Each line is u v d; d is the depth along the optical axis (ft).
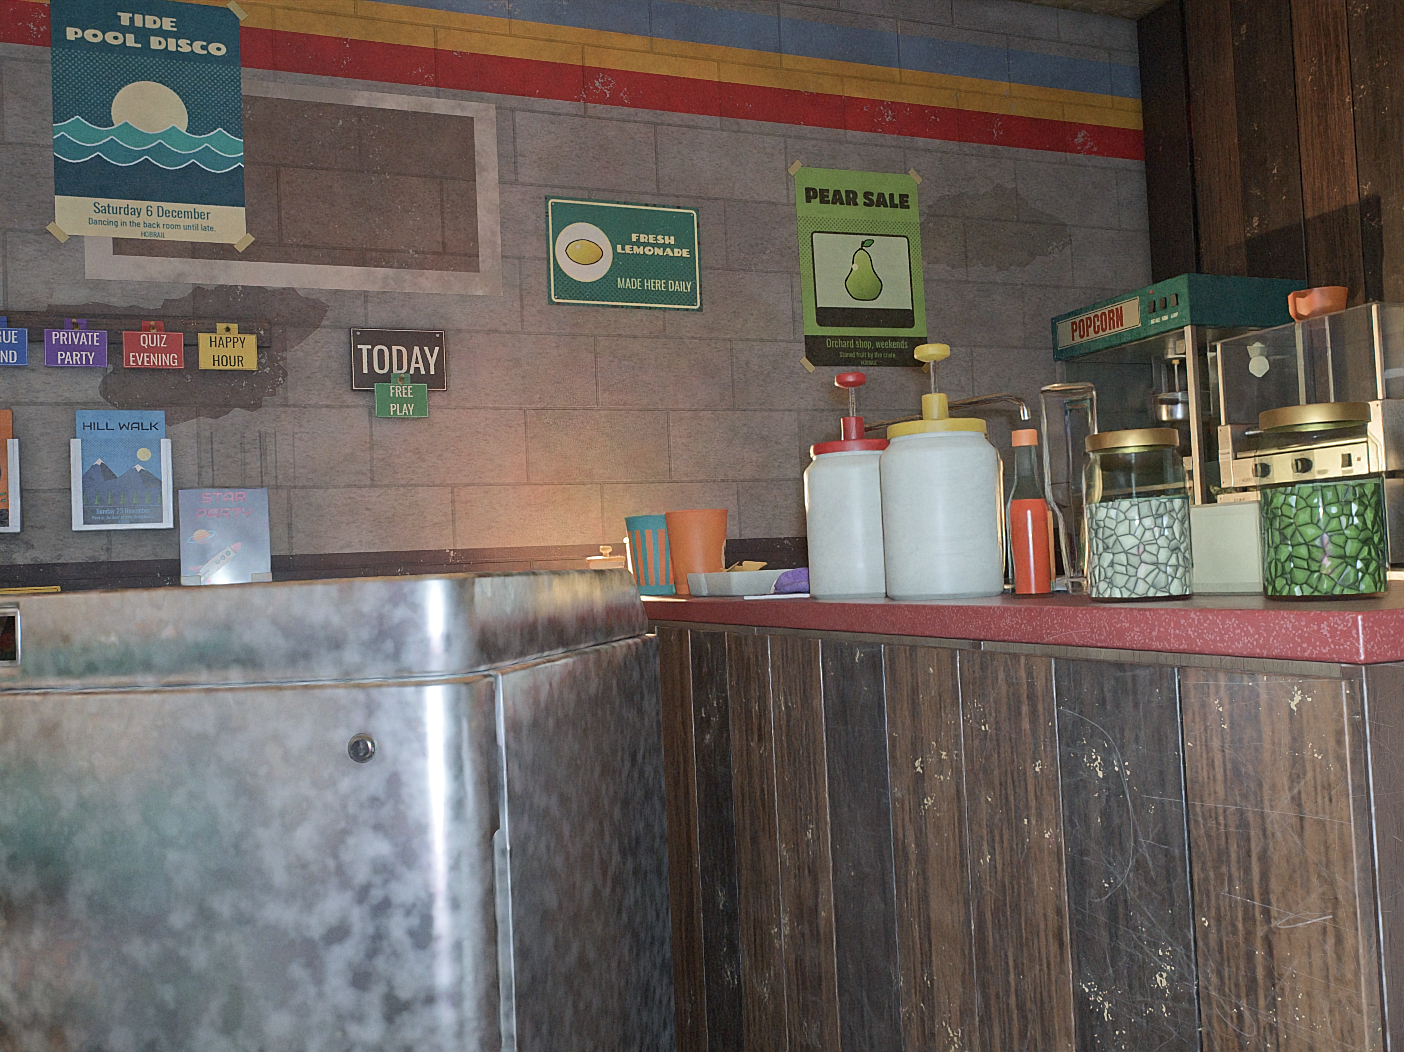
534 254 10.727
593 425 10.843
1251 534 3.525
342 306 10.097
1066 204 12.902
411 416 10.132
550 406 10.707
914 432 4.557
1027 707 3.463
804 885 4.837
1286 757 2.620
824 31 11.929
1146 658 3.093
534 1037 3.786
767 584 6.484
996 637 3.677
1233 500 10.085
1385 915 2.484
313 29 10.131
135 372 9.491
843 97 11.969
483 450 10.467
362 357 10.076
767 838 5.154
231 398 9.740
